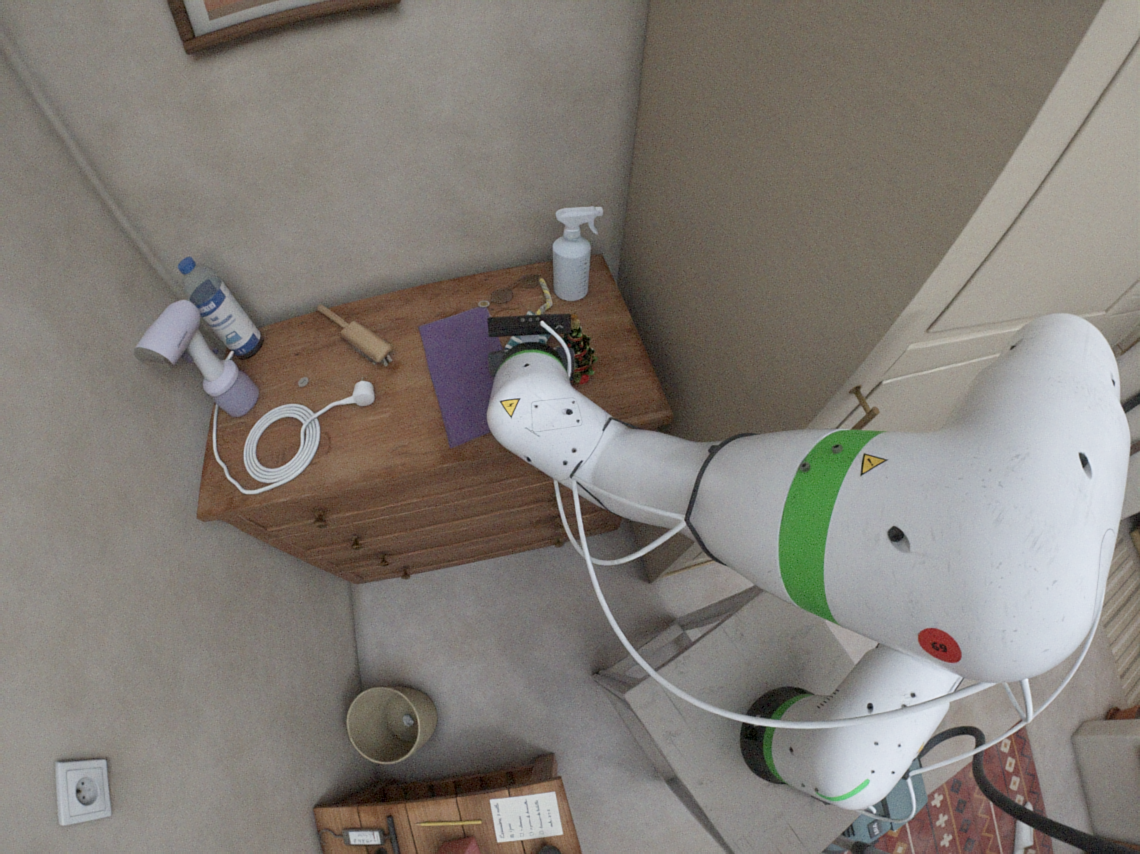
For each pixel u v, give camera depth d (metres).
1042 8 0.109
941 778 1.051
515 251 0.963
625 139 0.771
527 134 0.723
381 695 1.171
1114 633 1.190
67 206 0.424
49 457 0.397
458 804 0.796
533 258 0.993
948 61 0.187
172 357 0.562
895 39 0.218
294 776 0.757
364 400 0.776
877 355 0.377
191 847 0.402
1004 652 0.120
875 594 0.178
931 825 0.965
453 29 0.523
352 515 0.861
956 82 0.190
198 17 0.353
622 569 1.487
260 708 0.747
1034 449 0.137
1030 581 0.115
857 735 0.364
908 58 0.216
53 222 0.399
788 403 0.525
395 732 1.204
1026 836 0.822
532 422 0.472
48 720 0.282
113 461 0.532
